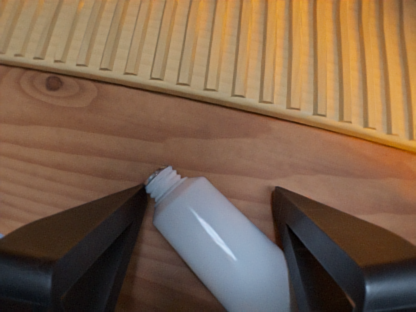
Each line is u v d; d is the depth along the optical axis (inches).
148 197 5.96
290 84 5.79
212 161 6.10
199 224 4.84
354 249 3.13
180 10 6.22
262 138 6.18
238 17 6.18
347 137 6.18
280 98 5.81
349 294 2.95
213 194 5.09
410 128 5.64
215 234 4.84
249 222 5.20
